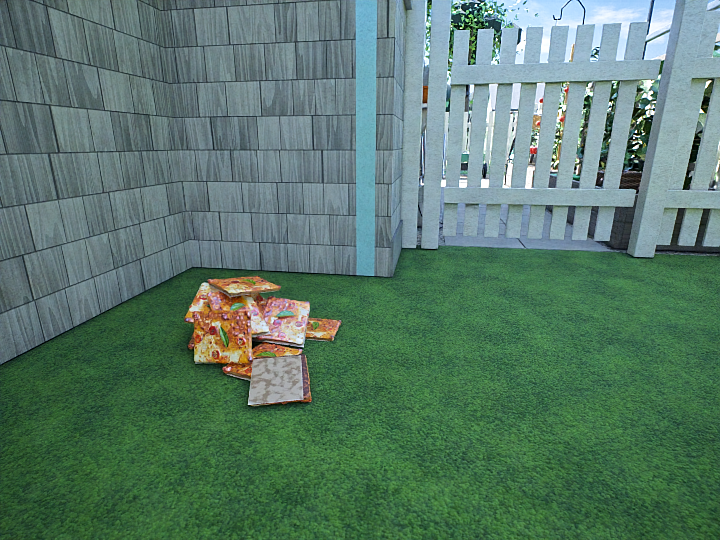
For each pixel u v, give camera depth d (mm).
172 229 1831
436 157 2178
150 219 1684
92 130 1378
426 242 2318
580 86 2050
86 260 1380
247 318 1075
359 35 1583
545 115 2114
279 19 1615
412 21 2015
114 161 1479
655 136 2002
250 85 1707
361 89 1638
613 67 1977
